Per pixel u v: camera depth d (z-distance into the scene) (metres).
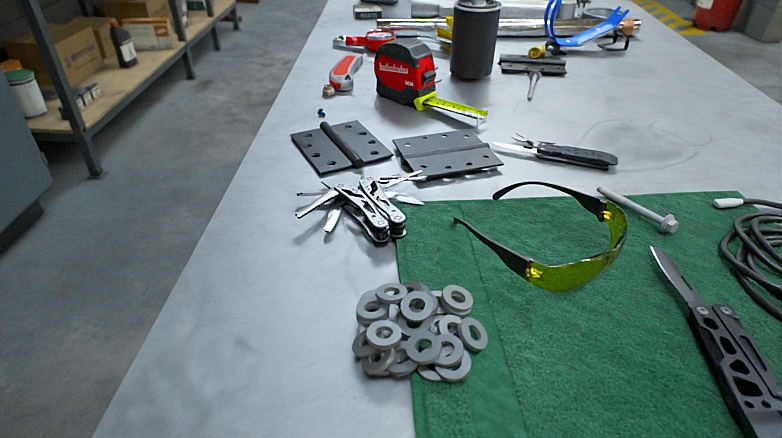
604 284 0.465
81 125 2.079
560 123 0.750
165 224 1.951
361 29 1.119
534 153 0.674
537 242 0.513
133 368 0.389
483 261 0.488
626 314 0.436
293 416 0.358
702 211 0.562
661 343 0.411
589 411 0.360
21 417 1.296
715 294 0.457
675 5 4.813
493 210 0.558
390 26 1.056
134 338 1.502
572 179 0.622
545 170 0.639
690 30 4.155
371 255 0.500
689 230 0.534
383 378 0.385
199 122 2.668
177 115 2.732
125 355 1.452
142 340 1.496
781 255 0.503
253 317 0.433
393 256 0.500
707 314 0.417
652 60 0.978
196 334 0.417
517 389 0.373
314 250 0.505
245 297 0.451
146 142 2.480
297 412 0.361
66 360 1.437
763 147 0.696
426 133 0.717
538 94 0.837
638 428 0.350
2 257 1.785
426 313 0.406
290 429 0.350
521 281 0.466
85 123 2.127
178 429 0.350
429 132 0.720
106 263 1.766
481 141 0.677
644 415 0.358
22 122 1.785
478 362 0.392
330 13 1.221
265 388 0.376
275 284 0.465
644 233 0.528
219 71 3.269
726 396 0.369
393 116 0.761
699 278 0.474
